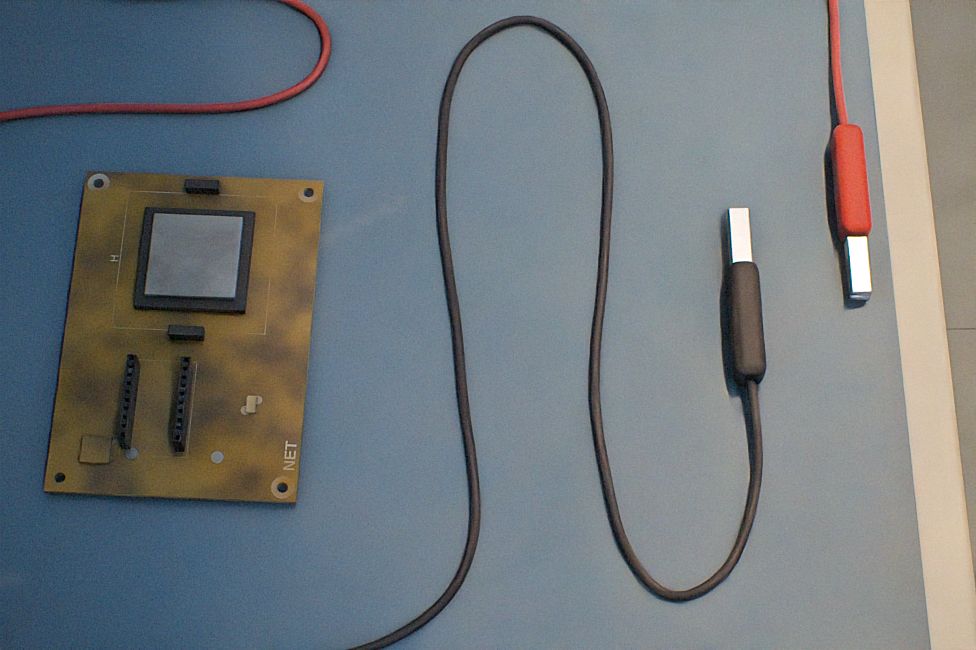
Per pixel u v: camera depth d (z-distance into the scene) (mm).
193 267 643
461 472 628
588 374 641
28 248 653
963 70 1583
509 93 677
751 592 616
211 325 641
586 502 625
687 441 633
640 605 614
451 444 632
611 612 613
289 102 674
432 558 618
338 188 663
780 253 657
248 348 638
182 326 636
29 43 681
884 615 614
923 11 1602
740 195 665
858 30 688
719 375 641
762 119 675
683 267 655
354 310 647
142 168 664
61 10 686
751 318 636
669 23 688
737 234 651
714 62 682
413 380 639
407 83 678
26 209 658
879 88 682
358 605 612
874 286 653
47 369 638
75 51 680
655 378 641
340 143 669
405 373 640
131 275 647
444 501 625
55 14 685
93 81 676
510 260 655
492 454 631
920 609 615
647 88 678
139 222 653
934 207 1540
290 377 635
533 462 630
